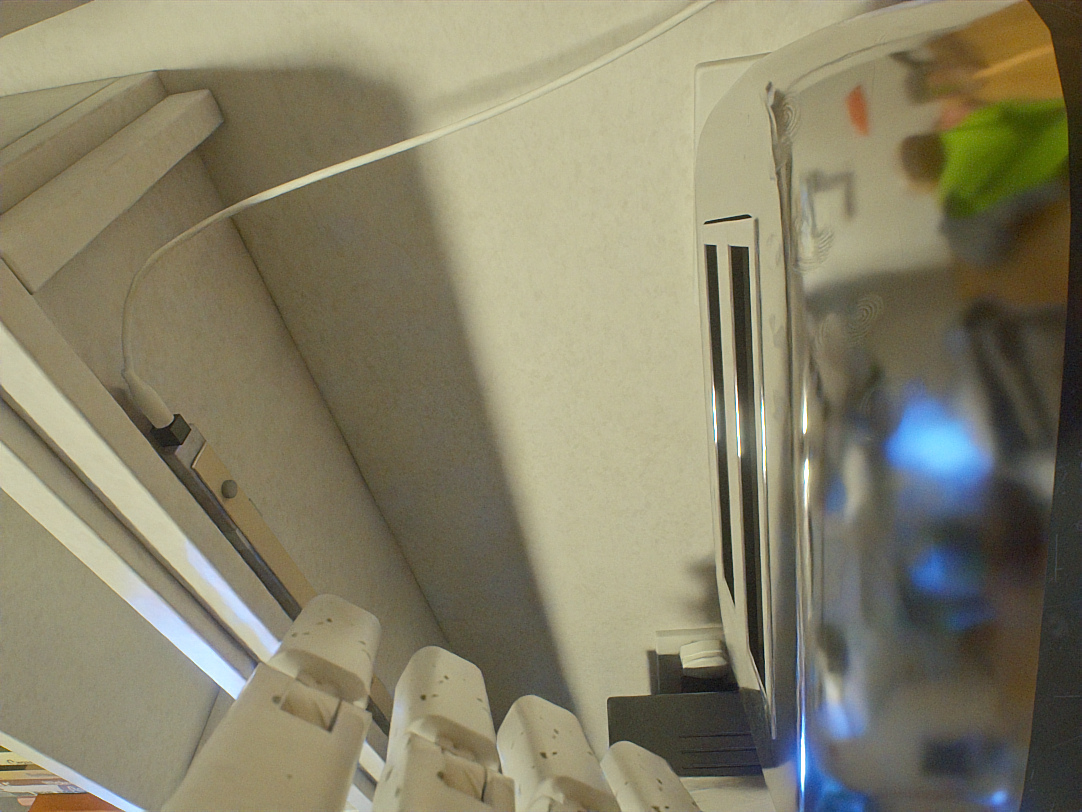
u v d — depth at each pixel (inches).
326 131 14.29
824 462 5.95
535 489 22.51
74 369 9.53
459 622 28.86
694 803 4.13
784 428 6.25
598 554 25.10
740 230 7.23
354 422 20.44
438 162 14.72
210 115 13.51
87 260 11.18
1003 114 5.14
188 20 12.85
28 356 8.83
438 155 14.61
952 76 5.25
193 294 13.96
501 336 18.04
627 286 16.86
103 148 11.40
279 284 17.01
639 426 20.33
